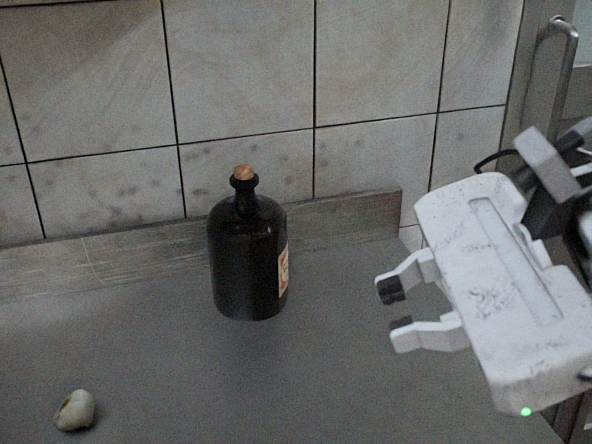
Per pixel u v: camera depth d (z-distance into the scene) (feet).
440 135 3.298
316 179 3.220
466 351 2.678
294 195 3.232
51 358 2.667
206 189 3.075
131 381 2.549
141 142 2.867
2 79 2.572
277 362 2.634
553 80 3.335
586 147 3.679
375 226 3.366
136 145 2.867
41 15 2.495
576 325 1.183
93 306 2.962
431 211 1.619
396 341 1.382
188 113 2.860
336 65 2.944
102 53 2.630
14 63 2.555
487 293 1.328
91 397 2.327
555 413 3.261
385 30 2.926
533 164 1.221
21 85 2.604
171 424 2.360
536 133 1.274
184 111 2.851
